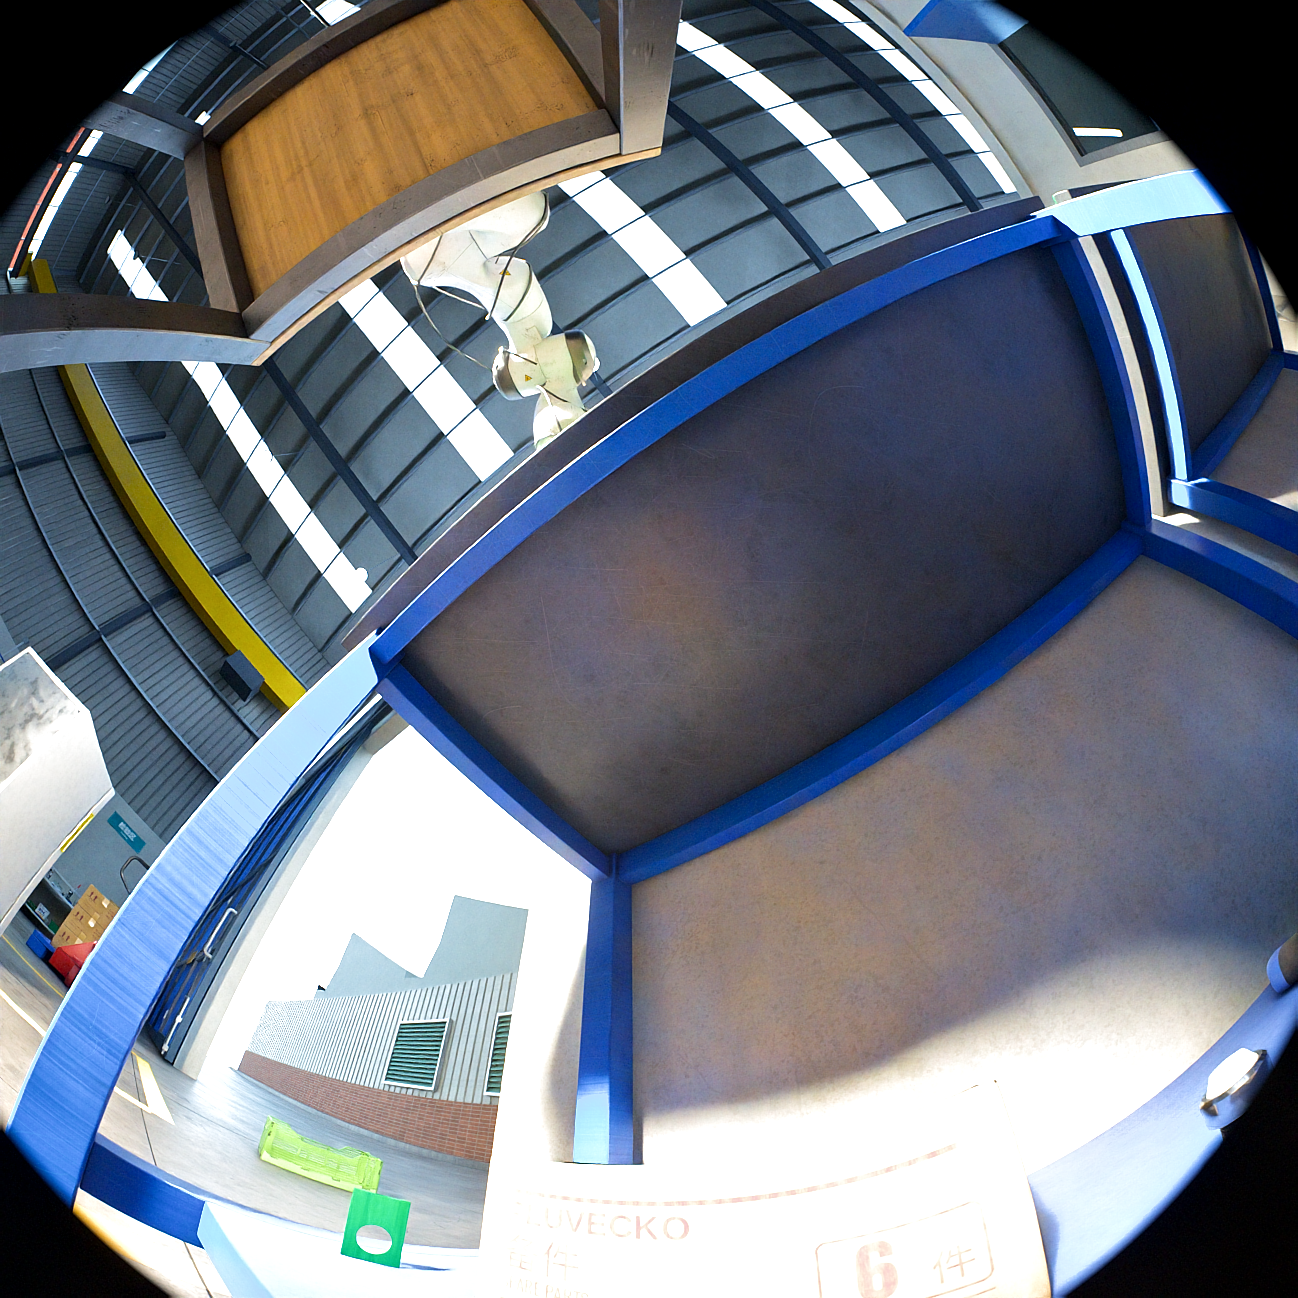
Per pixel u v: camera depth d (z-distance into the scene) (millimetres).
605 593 492
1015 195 4242
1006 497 409
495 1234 95
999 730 463
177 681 7062
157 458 7902
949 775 480
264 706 9139
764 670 535
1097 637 407
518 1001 632
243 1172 333
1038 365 316
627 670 538
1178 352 211
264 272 232
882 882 445
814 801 611
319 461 9346
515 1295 61
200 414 8519
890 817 503
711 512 447
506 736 588
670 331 7899
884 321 330
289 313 248
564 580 486
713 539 461
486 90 158
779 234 6551
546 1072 486
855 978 376
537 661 534
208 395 8281
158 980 129
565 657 531
